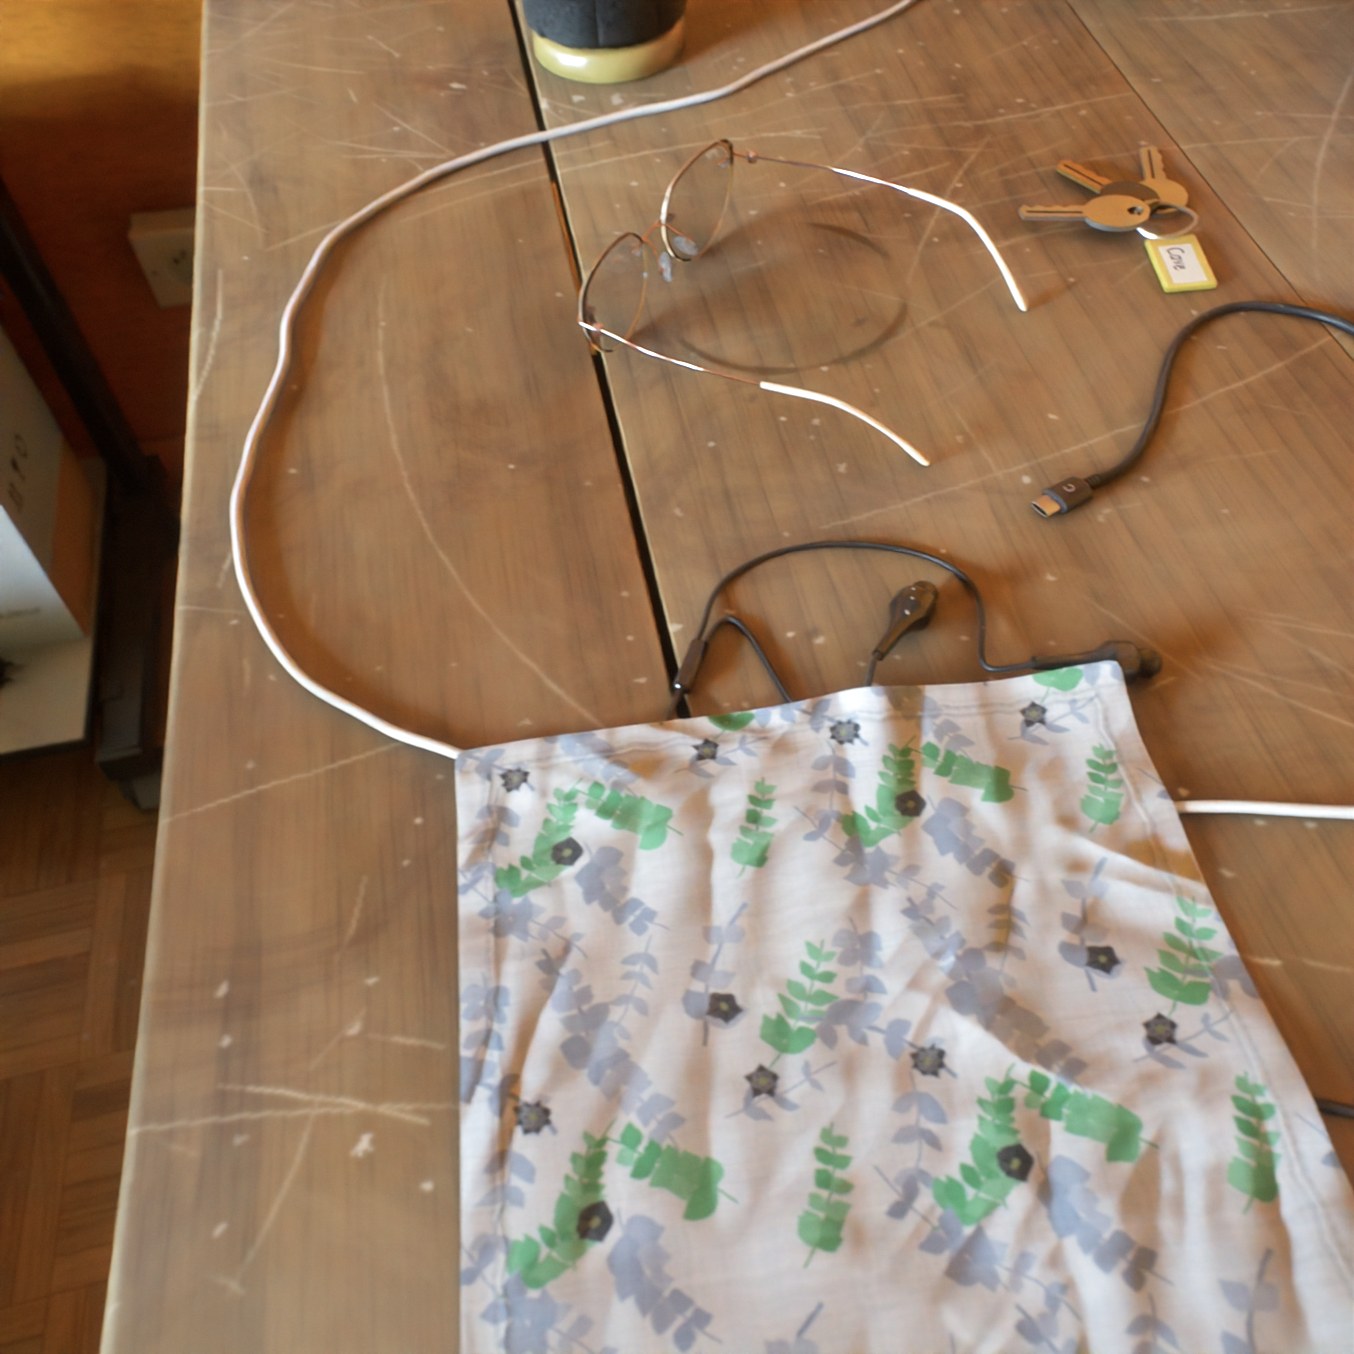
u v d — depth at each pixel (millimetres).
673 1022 356
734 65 687
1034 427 504
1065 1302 311
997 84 661
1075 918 371
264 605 462
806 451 501
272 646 445
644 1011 358
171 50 1235
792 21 712
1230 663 427
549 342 551
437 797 407
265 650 449
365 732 425
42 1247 1047
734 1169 331
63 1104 1116
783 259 580
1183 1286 312
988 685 417
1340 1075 343
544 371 539
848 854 383
